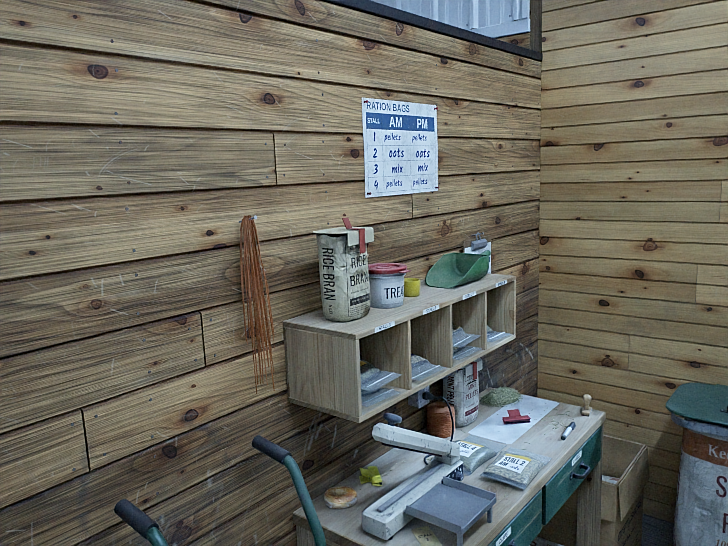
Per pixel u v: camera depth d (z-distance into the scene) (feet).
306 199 5.476
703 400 7.653
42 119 3.658
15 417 3.675
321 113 5.536
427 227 7.073
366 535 5.242
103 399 4.109
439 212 7.252
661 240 8.507
